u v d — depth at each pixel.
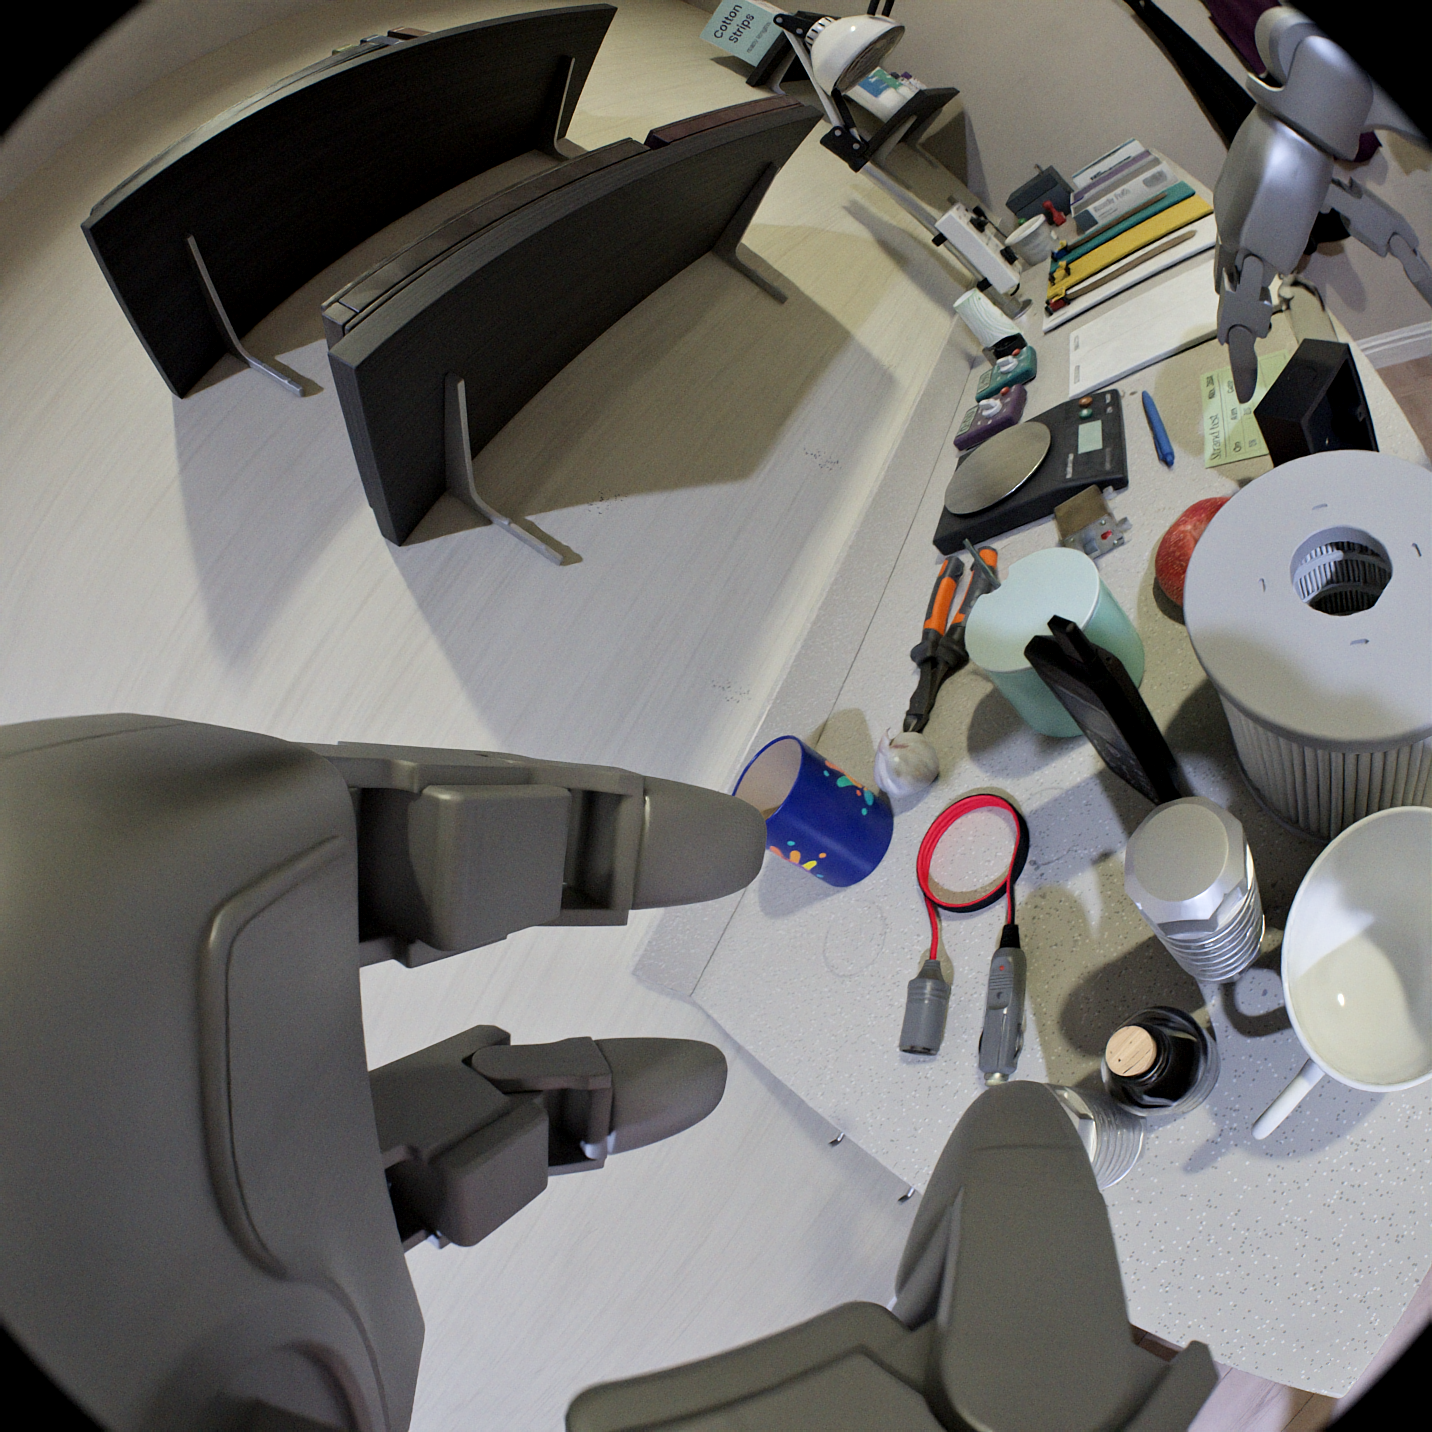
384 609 0.395
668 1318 0.452
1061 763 0.292
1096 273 0.525
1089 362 0.438
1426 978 0.059
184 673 0.312
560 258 0.266
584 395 0.476
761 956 0.433
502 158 0.412
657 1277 0.454
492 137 0.360
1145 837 0.133
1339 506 0.104
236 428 0.324
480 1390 0.321
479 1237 0.056
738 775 0.510
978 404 0.601
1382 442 0.123
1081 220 0.601
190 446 0.302
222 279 0.232
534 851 0.068
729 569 0.537
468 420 0.351
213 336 0.274
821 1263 0.560
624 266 0.370
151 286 0.165
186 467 0.303
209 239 0.183
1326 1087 0.082
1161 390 0.333
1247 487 0.150
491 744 0.432
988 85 0.610
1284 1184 0.072
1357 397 0.113
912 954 0.311
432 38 0.159
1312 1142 0.073
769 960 0.421
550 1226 0.411
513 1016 0.423
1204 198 0.318
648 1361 0.430
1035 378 0.548
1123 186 0.476
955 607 0.471
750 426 0.558
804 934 0.406
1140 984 0.183
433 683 0.412
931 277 0.770
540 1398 0.352
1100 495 0.325
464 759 0.071
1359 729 0.086
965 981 0.268
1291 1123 0.087
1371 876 0.093
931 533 0.583
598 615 0.477
